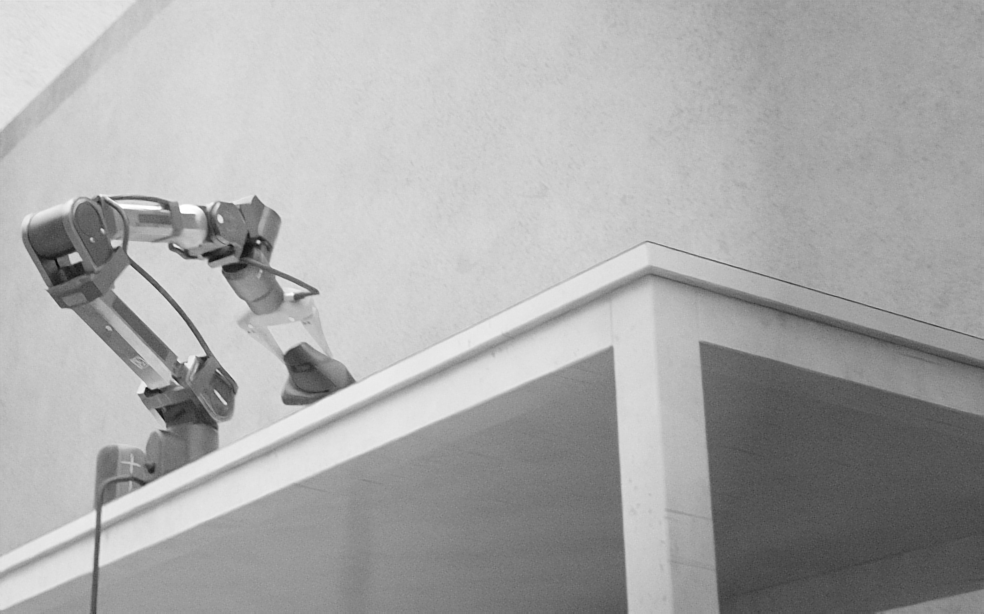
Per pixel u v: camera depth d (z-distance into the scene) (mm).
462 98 3804
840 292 2786
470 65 3805
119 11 6638
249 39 4726
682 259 1605
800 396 1842
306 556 2478
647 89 3289
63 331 5368
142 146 5166
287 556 2483
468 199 3704
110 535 2386
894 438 1937
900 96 2767
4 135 6177
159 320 4825
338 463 1957
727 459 2027
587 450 2026
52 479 5203
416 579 2553
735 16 3128
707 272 1613
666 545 1505
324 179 4230
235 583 2627
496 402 1760
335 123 4243
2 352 5756
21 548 2596
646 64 3307
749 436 1956
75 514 5016
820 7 2956
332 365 2638
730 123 3081
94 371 5115
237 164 4630
